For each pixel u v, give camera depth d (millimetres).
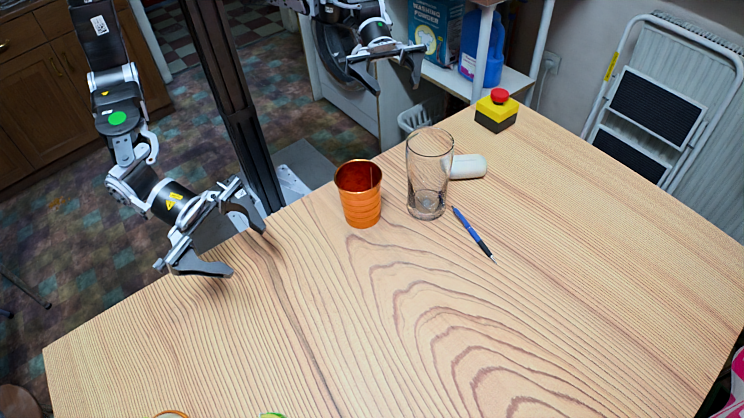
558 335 537
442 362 524
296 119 2096
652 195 702
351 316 577
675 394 463
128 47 1828
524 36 1633
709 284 567
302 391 506
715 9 973
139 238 1601
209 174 1843
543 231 661
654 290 570
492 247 645
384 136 1792
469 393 494
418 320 567
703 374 475
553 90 1659
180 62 2677
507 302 577
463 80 1326
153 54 2304
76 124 1868
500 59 1219
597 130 1372
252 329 569
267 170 923
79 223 1679
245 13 3214
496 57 1208
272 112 2155
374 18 703
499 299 582
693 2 1017
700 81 1042
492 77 1253
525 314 563
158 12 3488
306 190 1062
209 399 501
